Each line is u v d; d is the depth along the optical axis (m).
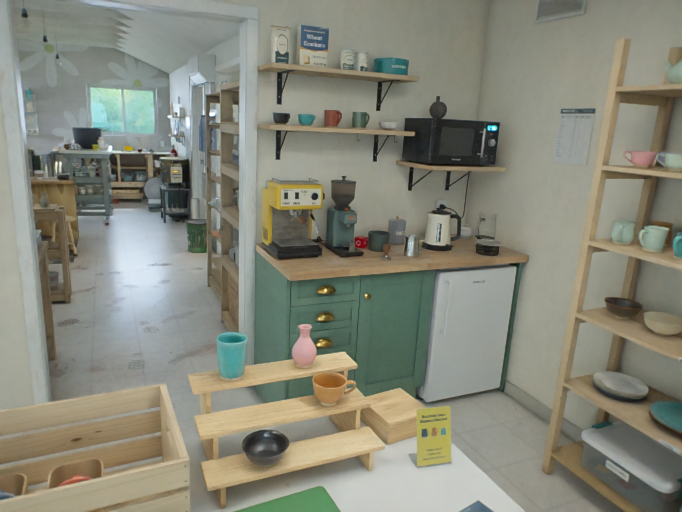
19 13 6.117
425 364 2.999
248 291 2.994
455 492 1.249
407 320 2.811
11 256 2.469
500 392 3.239
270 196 2.656
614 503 2.142
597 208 2.156
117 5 2.437
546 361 2.922
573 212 2.695
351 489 1.241
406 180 3.254
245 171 2.821
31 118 8.891
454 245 3.151
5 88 2.285
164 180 7.795
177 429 1.074
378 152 3.072
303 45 2.664
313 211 3.048
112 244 6.402
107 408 1.203
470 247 3.119
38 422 1.143
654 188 2.271
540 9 2.812
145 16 5.641
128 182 9.406
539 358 2.969
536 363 2.992
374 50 2.952
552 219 2.825
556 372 2.859
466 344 3.004
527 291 3.026
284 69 2.580
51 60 8.881
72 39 8.442
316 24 2.782
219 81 5.702
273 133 2.835
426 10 3.021
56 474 1.100
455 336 2.953
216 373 1.339
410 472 1.313
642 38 2.301
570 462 2.369
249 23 2.630
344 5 2.818
